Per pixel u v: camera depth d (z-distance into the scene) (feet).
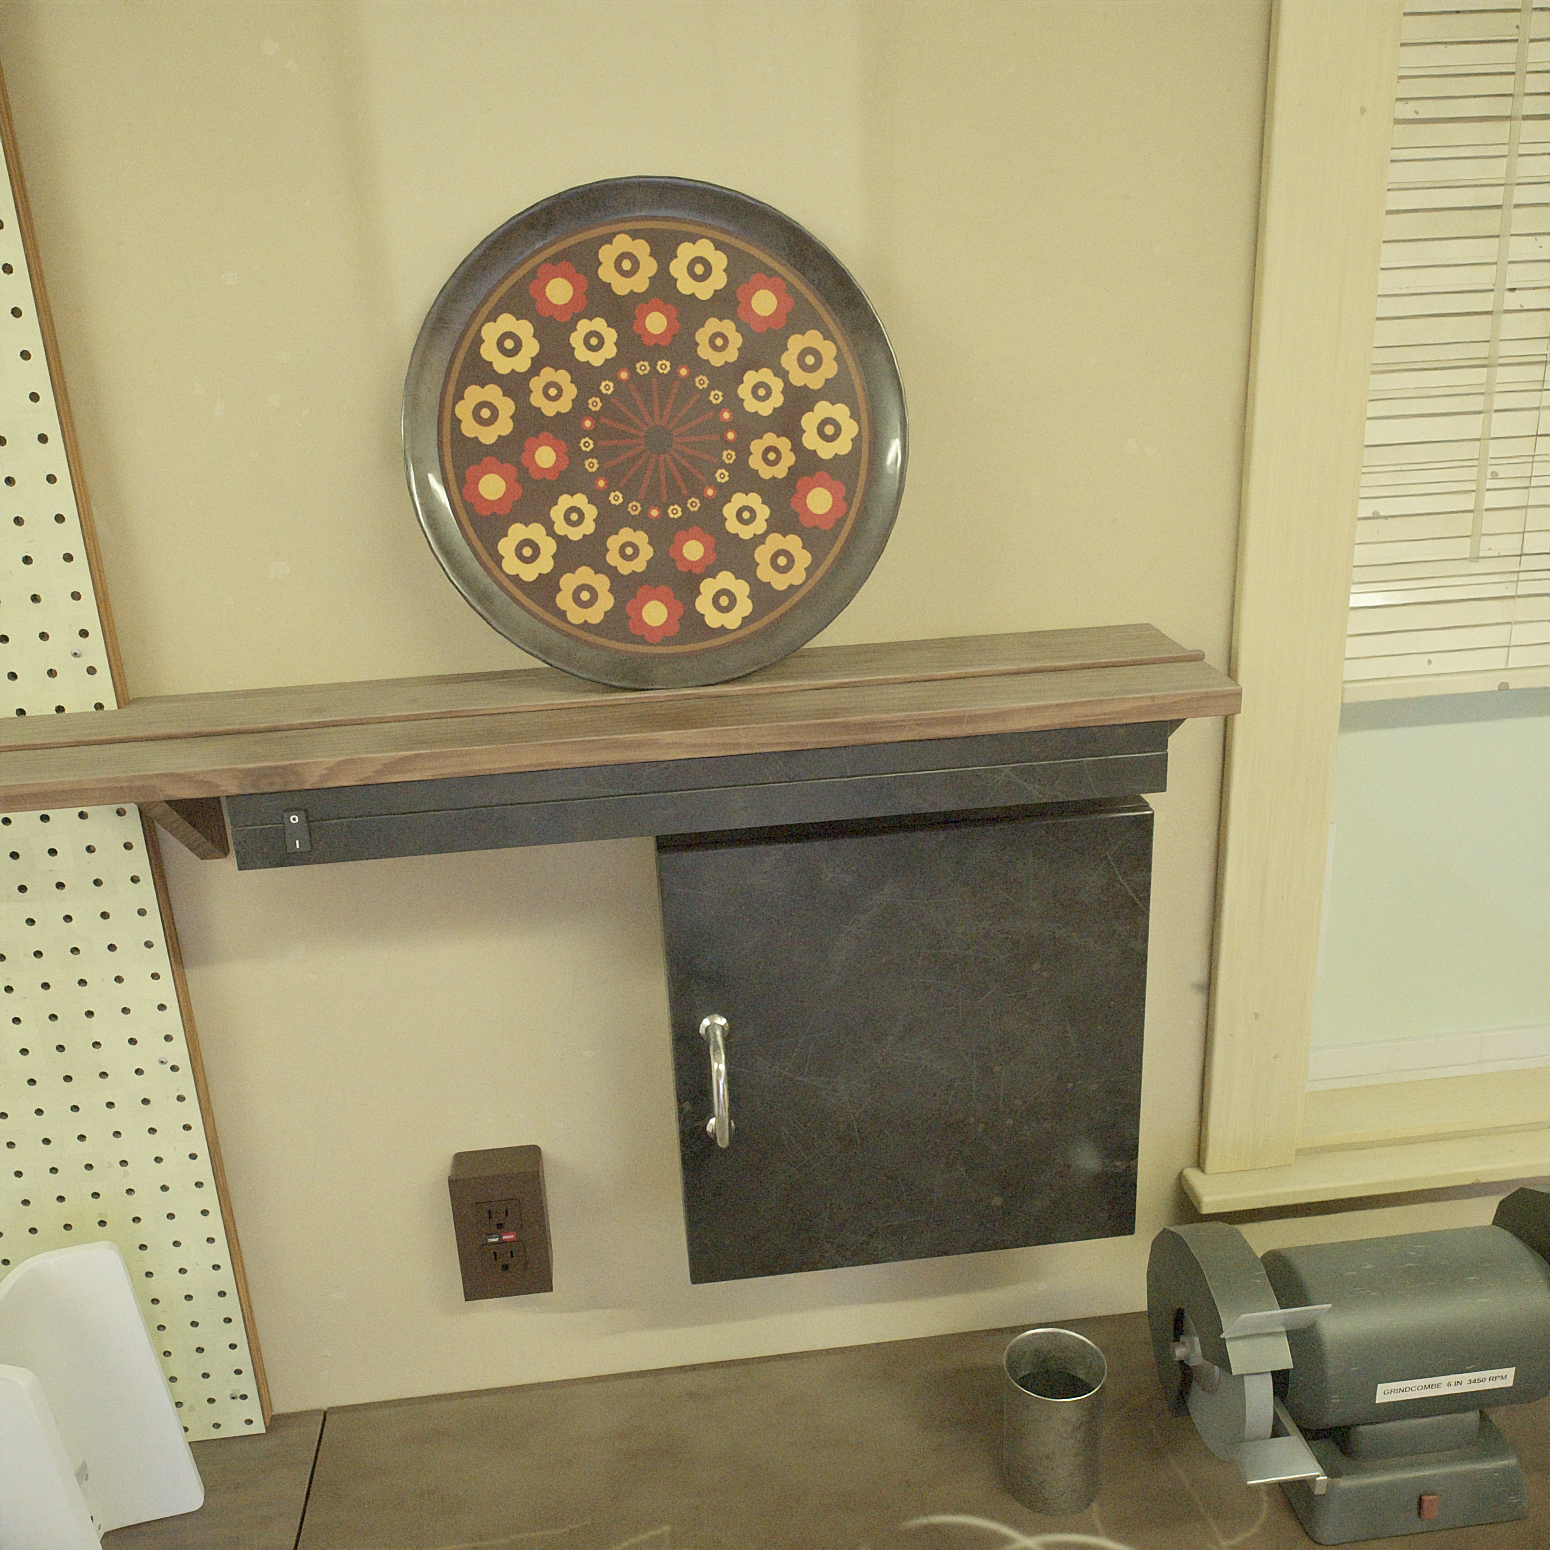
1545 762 4.166
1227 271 3.356
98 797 2.888
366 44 3.006
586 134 3.108
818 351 3.231
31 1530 3.269
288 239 3.110
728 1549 3.602
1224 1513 3.637
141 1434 3.672
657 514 3.229
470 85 3.052
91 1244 3.513
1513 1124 4.251
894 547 3.481
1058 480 3.473
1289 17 3.135
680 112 3.115
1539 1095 4.326
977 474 3.446
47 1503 3.221
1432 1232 3.633
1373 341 3.517
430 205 3.119
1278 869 3.822
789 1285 4.156
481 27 3.019
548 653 3.196
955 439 3.413
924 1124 3.547
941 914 3.363
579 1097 3.877
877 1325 4.238
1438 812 4.180
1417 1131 4.220
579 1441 3.948
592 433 3.199
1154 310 3.366
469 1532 3.684
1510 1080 4.406
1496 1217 3.846
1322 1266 3.498
